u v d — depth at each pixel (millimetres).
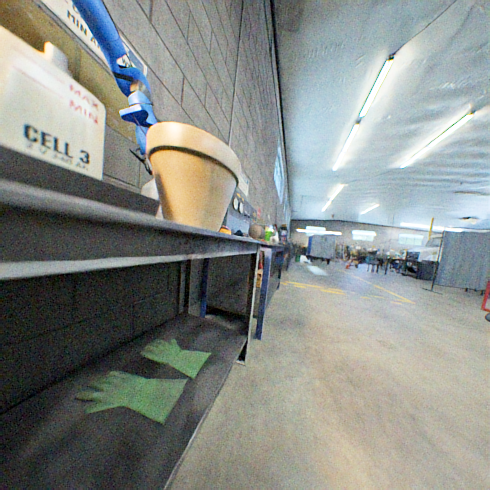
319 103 3355
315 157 5446
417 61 2431
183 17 702
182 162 273
